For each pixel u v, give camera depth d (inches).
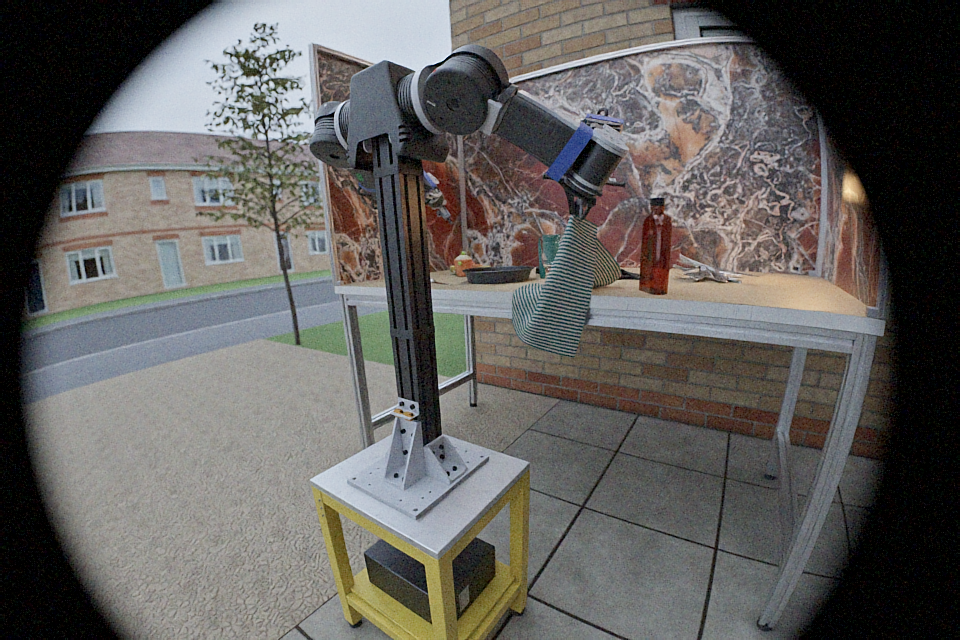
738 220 50.78
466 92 19.21
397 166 23.96
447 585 25.00
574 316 34.80
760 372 64.71
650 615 36.22
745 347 65.23
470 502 28.11
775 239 48.54
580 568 43.24
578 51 66.90
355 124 23.90
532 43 71.14
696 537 45.90
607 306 33.52
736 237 51.57
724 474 58.10
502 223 74.01
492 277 46.67
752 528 45.94
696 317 29.69
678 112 51.10
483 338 99.64
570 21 65.59
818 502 26.97
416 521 26.41
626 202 59.55
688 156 52.23
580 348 84.77
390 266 26.91
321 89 49.58
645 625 35.19
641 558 43.74
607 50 63.84
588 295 34.20
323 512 32.13
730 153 48.79
